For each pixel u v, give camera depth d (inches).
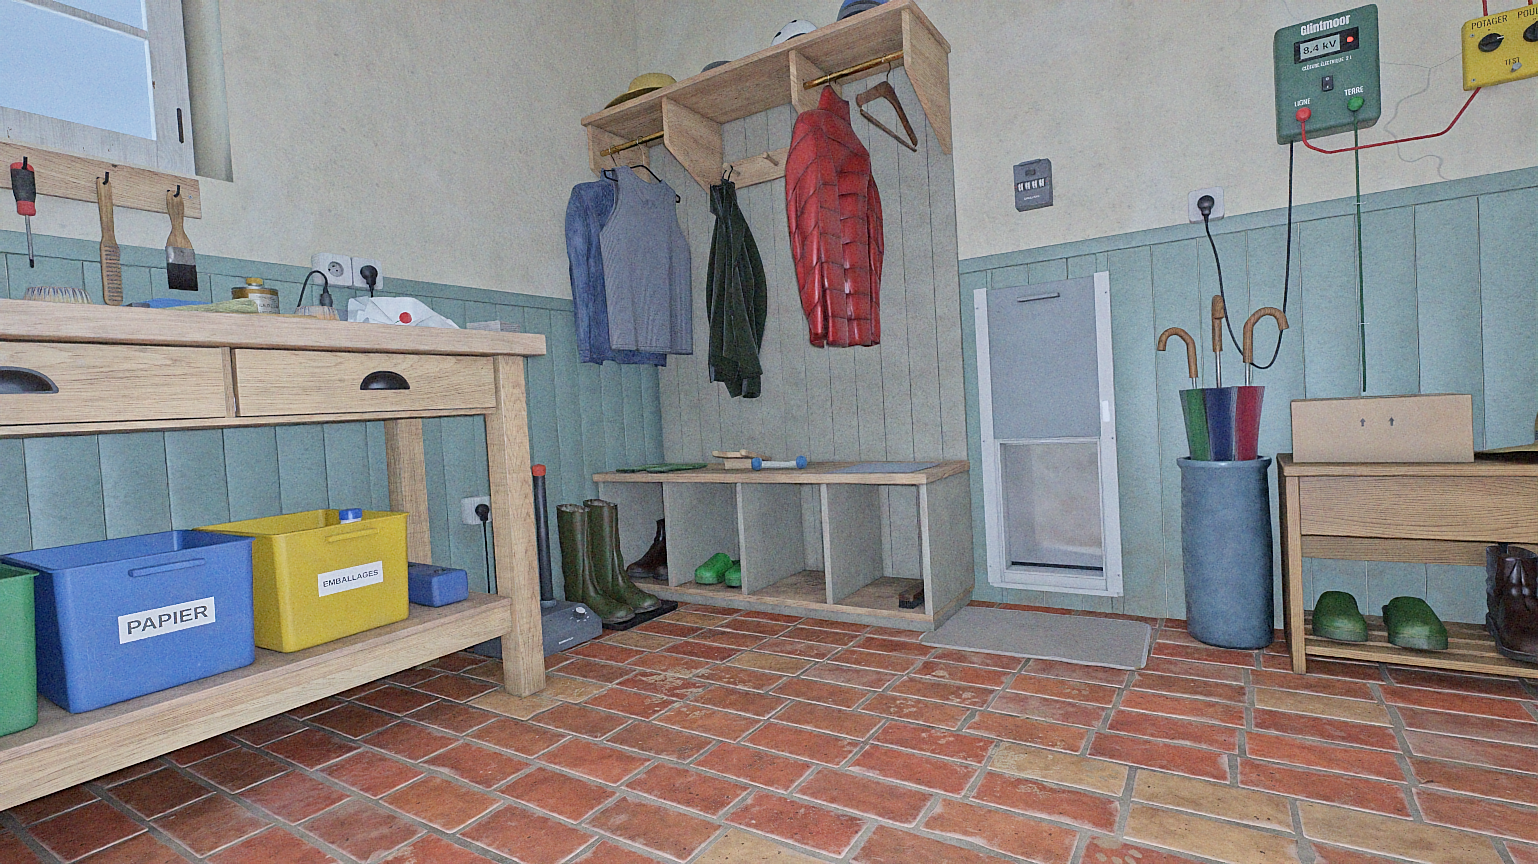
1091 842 41.65
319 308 59.20
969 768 50.73
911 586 85.68
